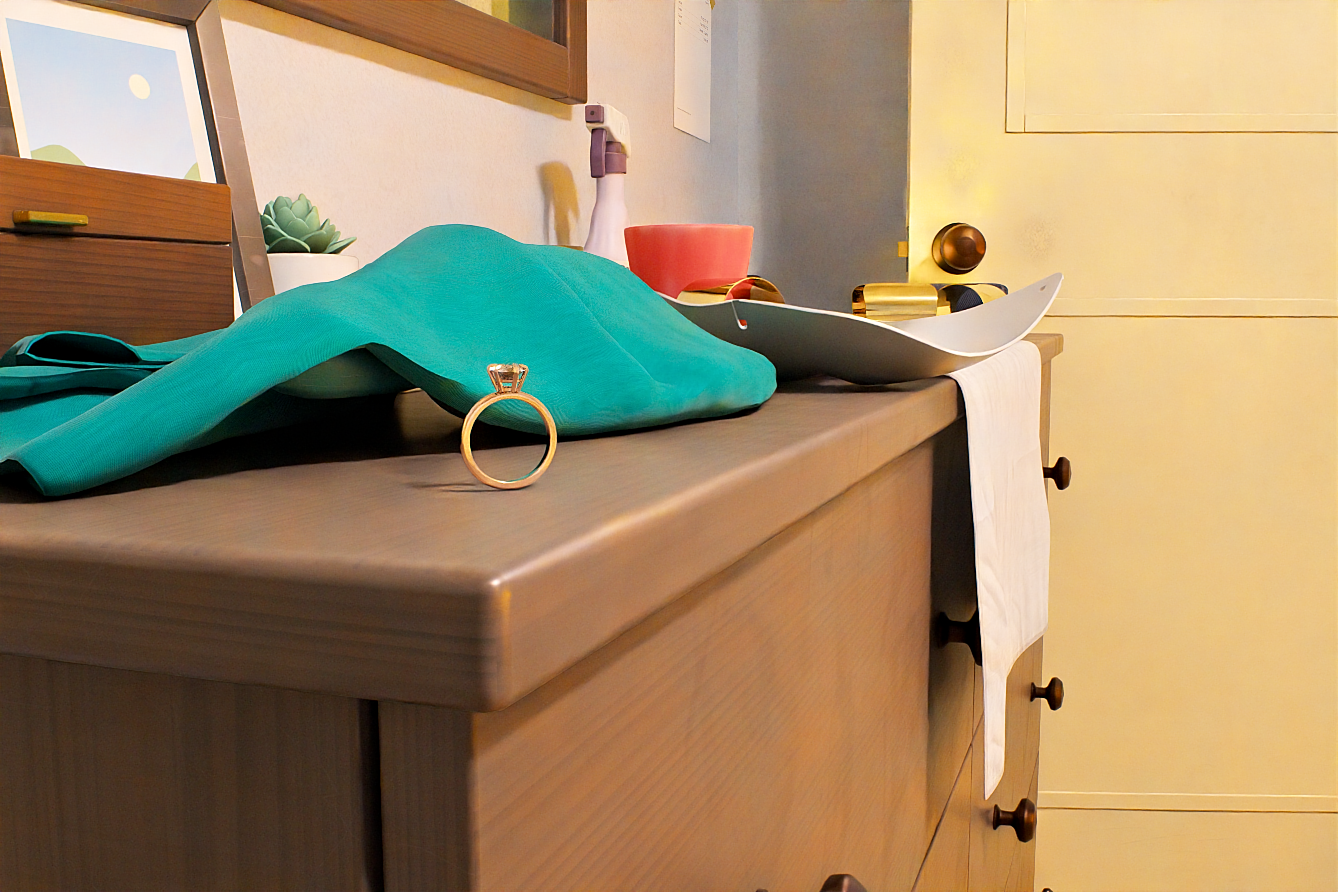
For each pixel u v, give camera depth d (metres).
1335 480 1.619
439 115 1.140
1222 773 1.668
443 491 0.270
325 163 0.984
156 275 0.490
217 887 0.228
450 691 0.194
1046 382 1.425
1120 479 1.641
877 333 0.538
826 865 0.459
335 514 0.241
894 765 0.585
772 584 0.378
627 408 0.373
